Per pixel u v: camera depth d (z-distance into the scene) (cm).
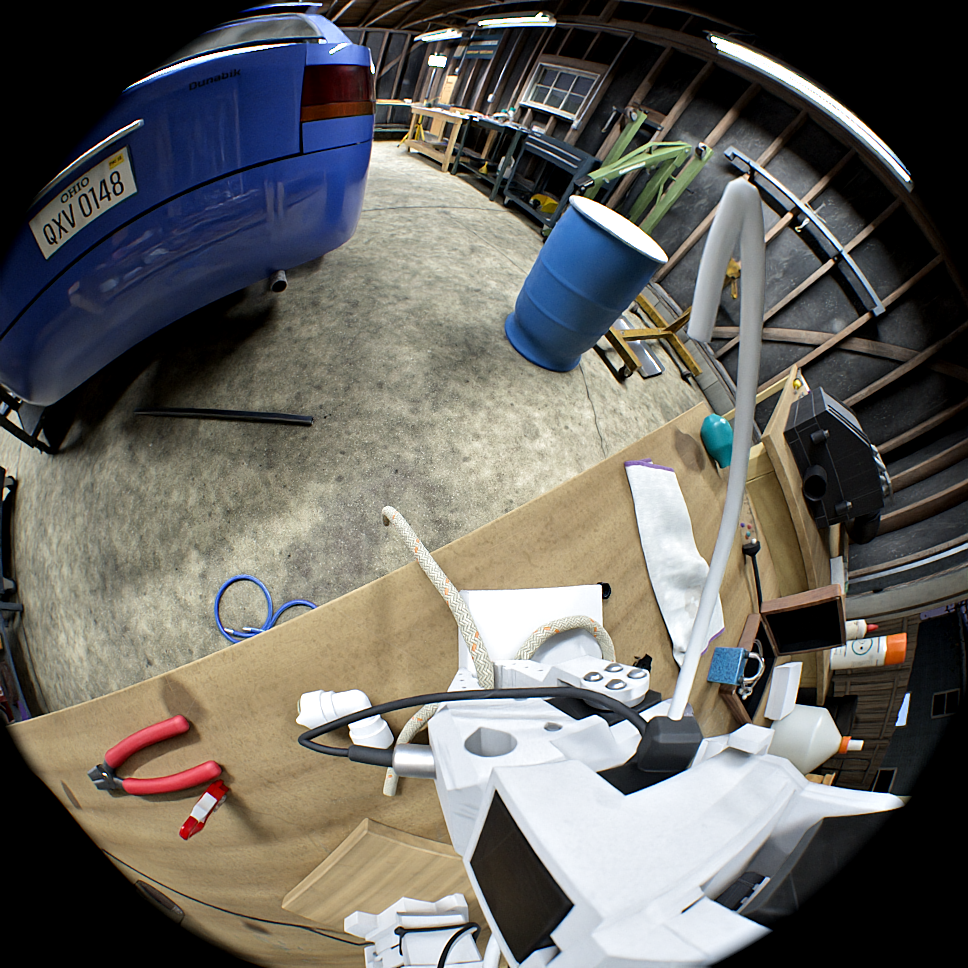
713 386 180.3
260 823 7.7
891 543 41.6
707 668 22.0
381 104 176.4
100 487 56.7
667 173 99.3
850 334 68.4
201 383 86.2
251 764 9.9
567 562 21.1
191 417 81.5
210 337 92.3
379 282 128.5
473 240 166.6
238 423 88.1
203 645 61.8
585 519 22.7
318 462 94.1
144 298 32.6
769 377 140.3
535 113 142.4
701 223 118.1
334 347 109.3
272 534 82.2
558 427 128.6
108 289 20.7
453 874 8.8
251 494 83.3
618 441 138.0
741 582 27.3
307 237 57.4
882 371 54.4
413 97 206.8
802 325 99.6
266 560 79.1
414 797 12.5
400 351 117.6
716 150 68.3
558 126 141.7
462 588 18.4
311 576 82.5
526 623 15.5
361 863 7.8
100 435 60.3
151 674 48.0
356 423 102.4
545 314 110.6
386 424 105.7
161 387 78.5
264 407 93.1
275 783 9.9
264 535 81.2
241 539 78.0
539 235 200.4
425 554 15.7
